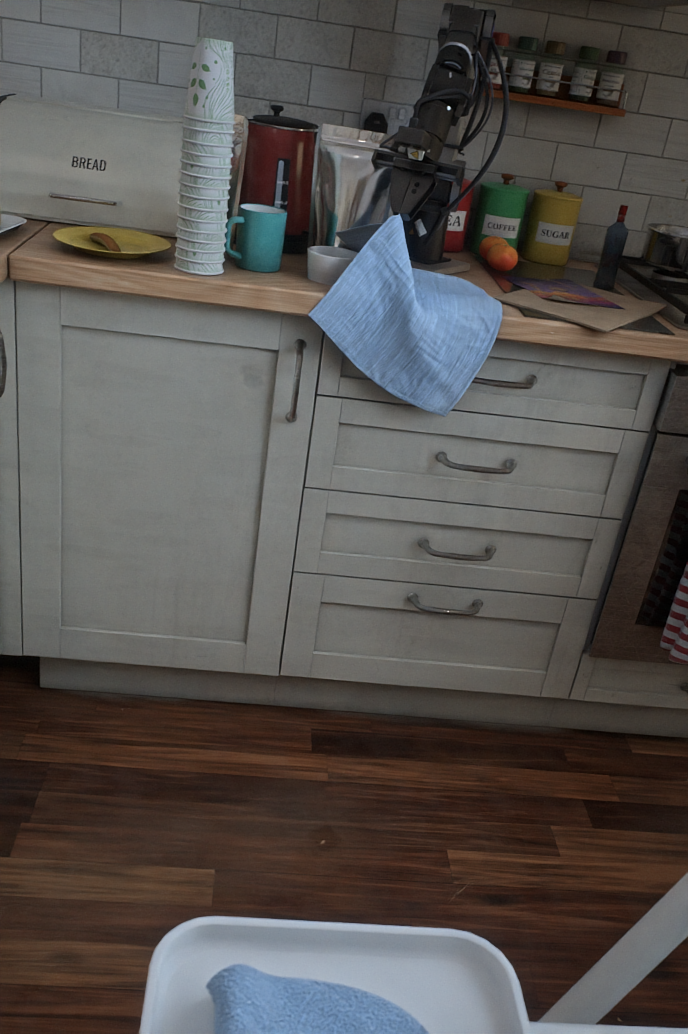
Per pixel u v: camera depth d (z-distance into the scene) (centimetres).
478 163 197.3
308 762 182.5
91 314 150.9
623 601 178.1
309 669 185.3
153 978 58.9
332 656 184.2
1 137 164.3
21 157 164.1
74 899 147.2
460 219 191.6
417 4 183.2
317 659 184.3
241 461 164.8
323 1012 59.6
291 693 195.3
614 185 200.7
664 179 200.6
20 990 132.5
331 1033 58.5
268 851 161.2
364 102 190.6
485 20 162.3
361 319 148.9
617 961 70.2
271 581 175.5
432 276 162.5
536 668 188.8
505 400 161.0
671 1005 144.8
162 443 162.6
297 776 178.6
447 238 192.6
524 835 172.9
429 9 183.7
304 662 184.5
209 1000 60.0
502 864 165.8
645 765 195.6
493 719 201.1
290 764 181.3
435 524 172.5
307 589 176.7
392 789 179.0
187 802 168.8
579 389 161.6
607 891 163.6
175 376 157.1
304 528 170.7
